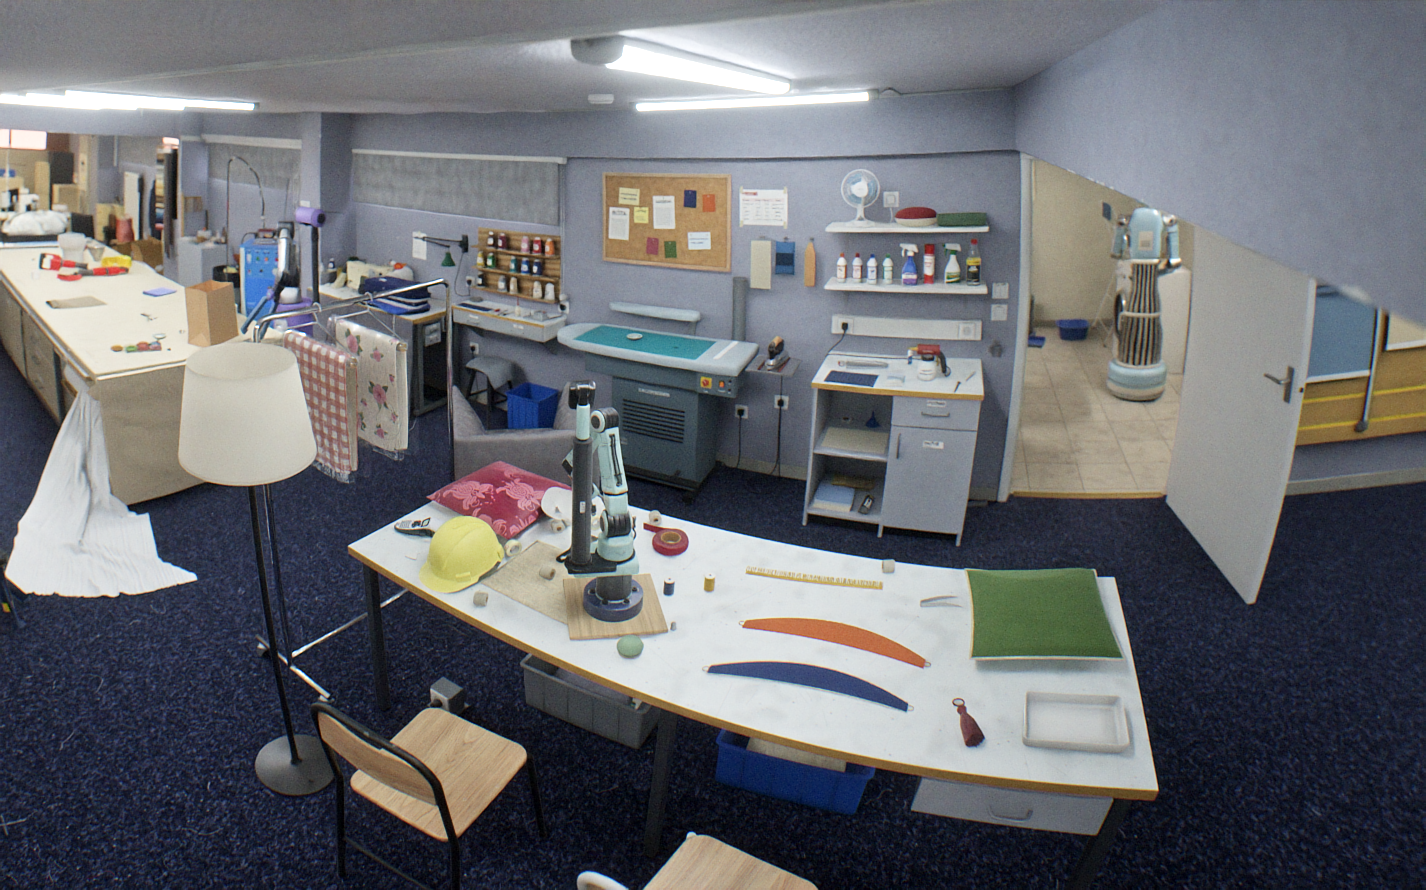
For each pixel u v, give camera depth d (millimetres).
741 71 1567
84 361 2825
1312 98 341
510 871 936
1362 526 1079
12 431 3107
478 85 2189
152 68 1701
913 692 925
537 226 4578
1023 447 3017
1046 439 3028
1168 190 726
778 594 1413
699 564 1612
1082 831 469
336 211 5558
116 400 2710
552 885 887
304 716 1502
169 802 992
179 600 2013
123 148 9269
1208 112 583
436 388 4921
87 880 637
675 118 3989
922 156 3164
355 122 5759
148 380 2879
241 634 1886
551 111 4512
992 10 820
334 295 4977
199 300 3418
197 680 1569
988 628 998
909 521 2421
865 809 998
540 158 4553
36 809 793
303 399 1519
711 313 3744
